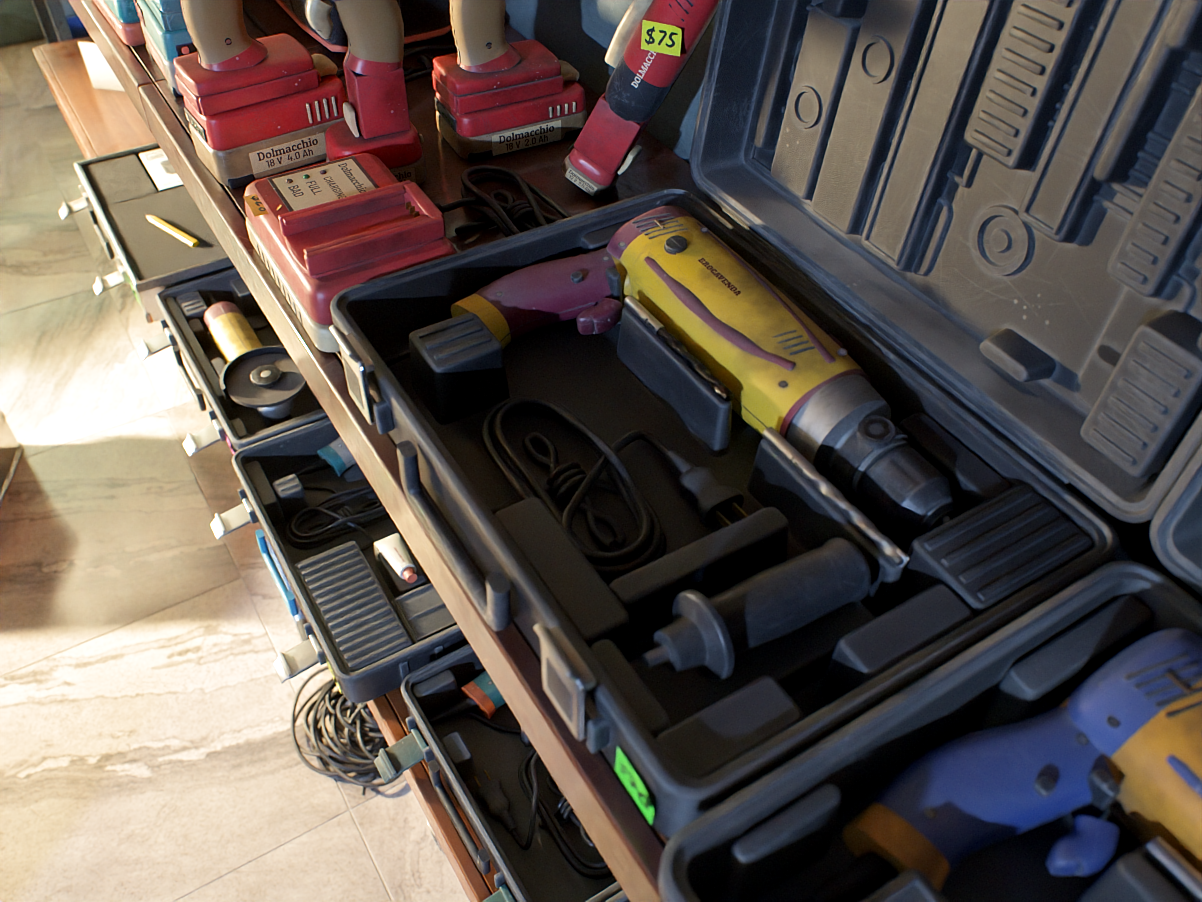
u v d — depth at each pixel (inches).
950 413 25.00
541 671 22.34
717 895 18.50
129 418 98.92
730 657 19.97
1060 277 23.79
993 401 24.51
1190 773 17.57
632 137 33.73
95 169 76.40
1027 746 18.79
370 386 26.76
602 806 20.24
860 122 26.96
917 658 20.01
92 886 67.63
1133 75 20.67
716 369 26.67
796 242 29.06
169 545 87.99
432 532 23.93
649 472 26.19
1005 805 18.27
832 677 21.01
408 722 46.01
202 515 90.44
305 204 31.19
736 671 21.23
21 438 96.74
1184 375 20.56
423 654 48.33
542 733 22.18
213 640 81.29
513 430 27.18
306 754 73.55
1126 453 22.16
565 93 37.67
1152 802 17.97
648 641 22.57
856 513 22.67
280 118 35.39
